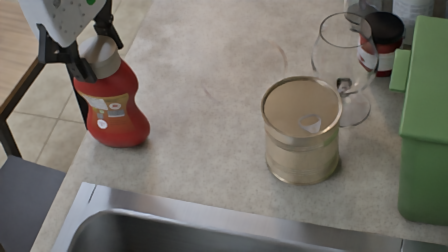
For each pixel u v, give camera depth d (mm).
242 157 1090
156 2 1324
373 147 1082
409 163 902
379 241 977
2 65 1494
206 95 1172
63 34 921
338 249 975
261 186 1055
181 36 1262
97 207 1048
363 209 1016
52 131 2375
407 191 947
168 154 1104
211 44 1244
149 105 1169
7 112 1451
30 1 892
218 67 1209
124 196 1057
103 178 1085
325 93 1017
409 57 936
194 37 1258
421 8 1149
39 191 1911
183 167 1087
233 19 1279
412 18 1165
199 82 1191
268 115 1001
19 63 1493
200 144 1111
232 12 1291
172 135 1127
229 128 1126
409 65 929
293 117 995
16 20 1580
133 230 1066
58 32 915
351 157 1074
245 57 1219
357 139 1094
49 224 1040
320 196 1035
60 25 916
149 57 1237
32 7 897
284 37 1241
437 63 923
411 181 926
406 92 899
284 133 975
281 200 1037
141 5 2730
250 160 1085
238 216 1021
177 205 1040
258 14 1282
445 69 915
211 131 1125
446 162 878
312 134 971
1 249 1532
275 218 1014
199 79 1195
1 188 1926
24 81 1485
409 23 1174
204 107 1157
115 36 1006
